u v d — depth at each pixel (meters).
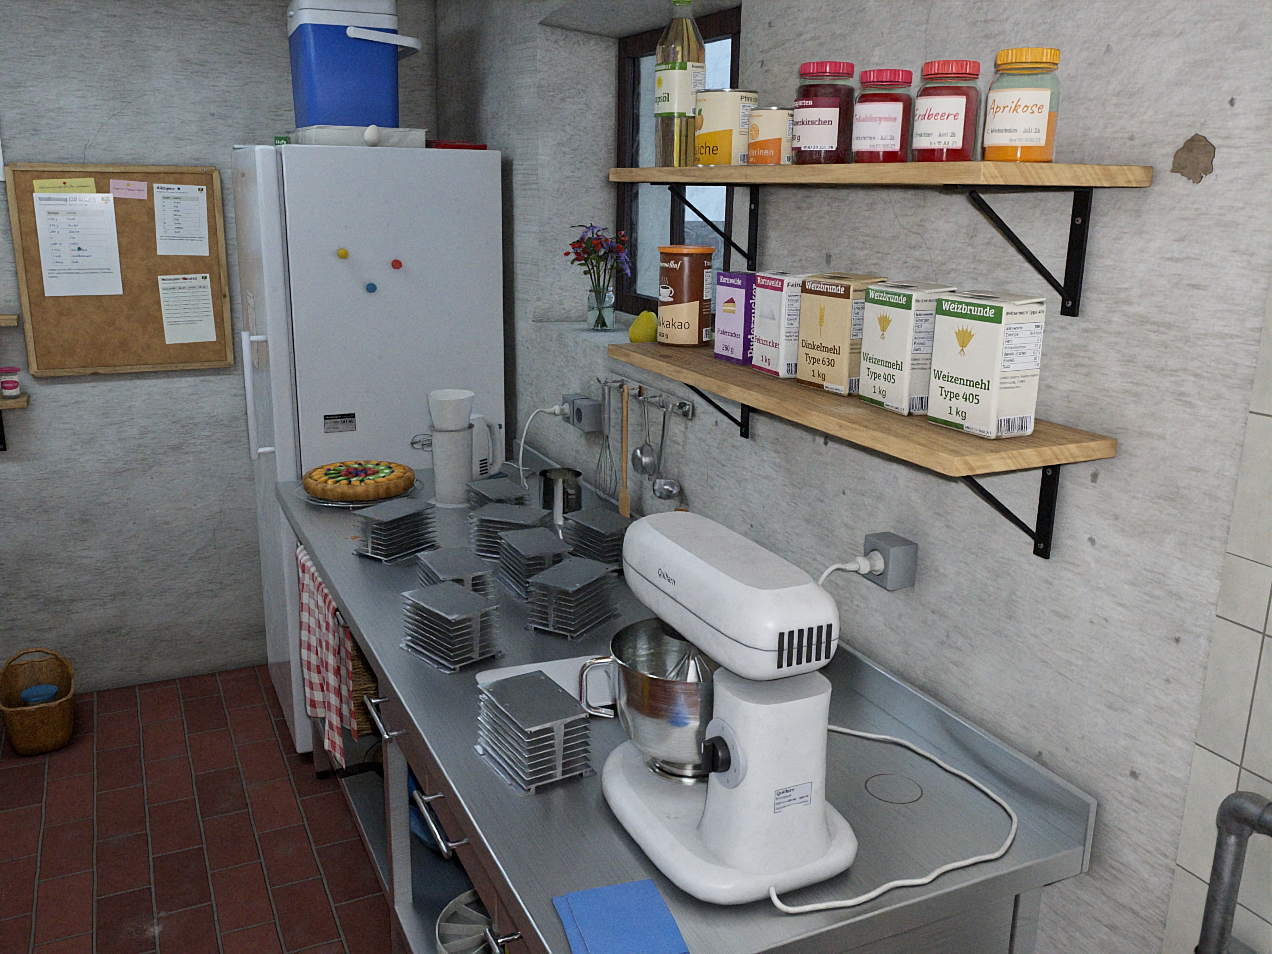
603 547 2.235
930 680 1.610
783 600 1.160
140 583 3.586
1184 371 1.177
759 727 1.179
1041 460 1.208
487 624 1.811
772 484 1.953
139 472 3.500
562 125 2.884
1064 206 1.300
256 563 3.731
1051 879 1.327
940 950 1.298
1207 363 1.151
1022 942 1.380
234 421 3.588
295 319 2.855
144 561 3.574
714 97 1.690
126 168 3.263
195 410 3.528
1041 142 1.158
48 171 3.184
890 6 1.550
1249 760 1.143
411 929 2.120
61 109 3.179
